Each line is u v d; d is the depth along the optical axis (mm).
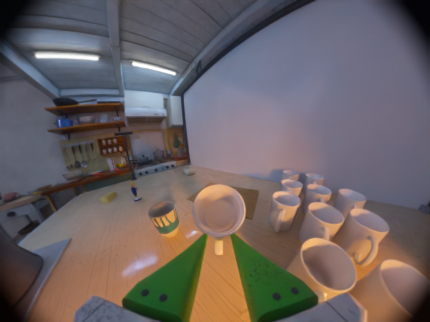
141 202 420
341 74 171
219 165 882
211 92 720
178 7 266
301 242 168
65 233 146
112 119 1030
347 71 150
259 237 216
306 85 286
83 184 569
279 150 478
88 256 119
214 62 585
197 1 246
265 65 375
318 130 313
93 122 779
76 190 731
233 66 505
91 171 905
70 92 497
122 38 351
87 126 703
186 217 323
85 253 122
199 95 840
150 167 1146
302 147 386
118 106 949
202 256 80
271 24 245
